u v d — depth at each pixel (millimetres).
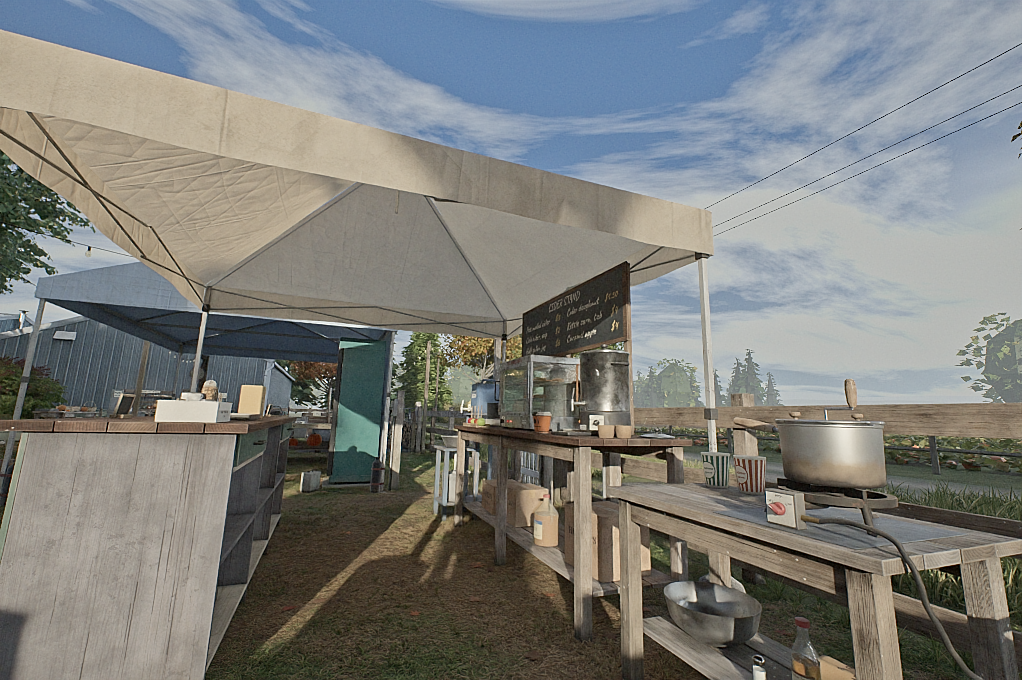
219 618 1847
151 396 16721
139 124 1449
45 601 1361
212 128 1535
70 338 16136
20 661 1321
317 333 9707
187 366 17549
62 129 1831
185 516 1523
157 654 1439
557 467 5012
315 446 8874
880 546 1009
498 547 2908
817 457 1207
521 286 4164
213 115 1539
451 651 1817
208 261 3585
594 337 3131
